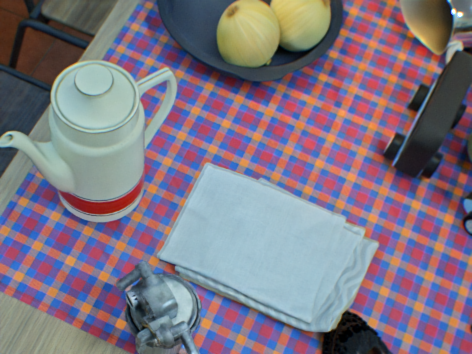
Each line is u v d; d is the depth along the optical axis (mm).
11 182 883
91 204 811
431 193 920
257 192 889
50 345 805
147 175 900
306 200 903
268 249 857
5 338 804
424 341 838
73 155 726
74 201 819
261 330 829
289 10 918
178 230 870
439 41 1011
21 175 888
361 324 807
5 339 804
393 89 983
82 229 864
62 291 831
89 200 803
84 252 852
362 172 925
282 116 951
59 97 703
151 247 861
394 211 906
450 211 912
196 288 844
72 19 1360
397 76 992
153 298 649
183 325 650
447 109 850
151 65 969
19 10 1943
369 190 915
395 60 1003
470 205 885
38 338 807
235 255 851
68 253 850
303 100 964
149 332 654
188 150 920
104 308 826
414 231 896
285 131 942
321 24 926
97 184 769
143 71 964
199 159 915
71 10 1368
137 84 739
